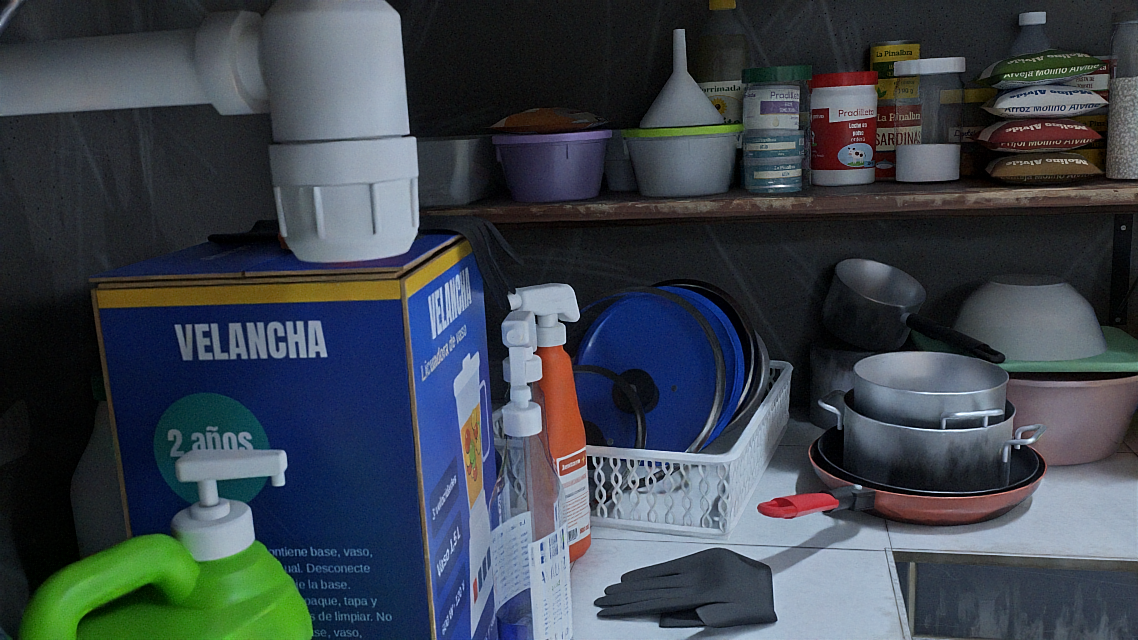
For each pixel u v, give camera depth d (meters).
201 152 1.096
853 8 1.445
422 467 0.681
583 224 1.572
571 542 1.058
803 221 1.499
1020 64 1.186
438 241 0.765
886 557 1.042
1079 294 1.459
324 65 0.499
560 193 1.479
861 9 1.443
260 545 0.613
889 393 1.114
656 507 1.194
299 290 0.662
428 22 1.582
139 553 0.547
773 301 1.557
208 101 0.548
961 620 1.056
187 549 0.576
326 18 0.495
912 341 1.524
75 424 0.900
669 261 1.579
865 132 1.345
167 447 0.697
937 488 1.102
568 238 1.606
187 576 0.570
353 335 0.665
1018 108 1.192
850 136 1.342
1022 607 1.039
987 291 1.486
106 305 0.680
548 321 1.026
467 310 0.837
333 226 0.515
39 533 0.856
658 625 0.931
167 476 0.702
